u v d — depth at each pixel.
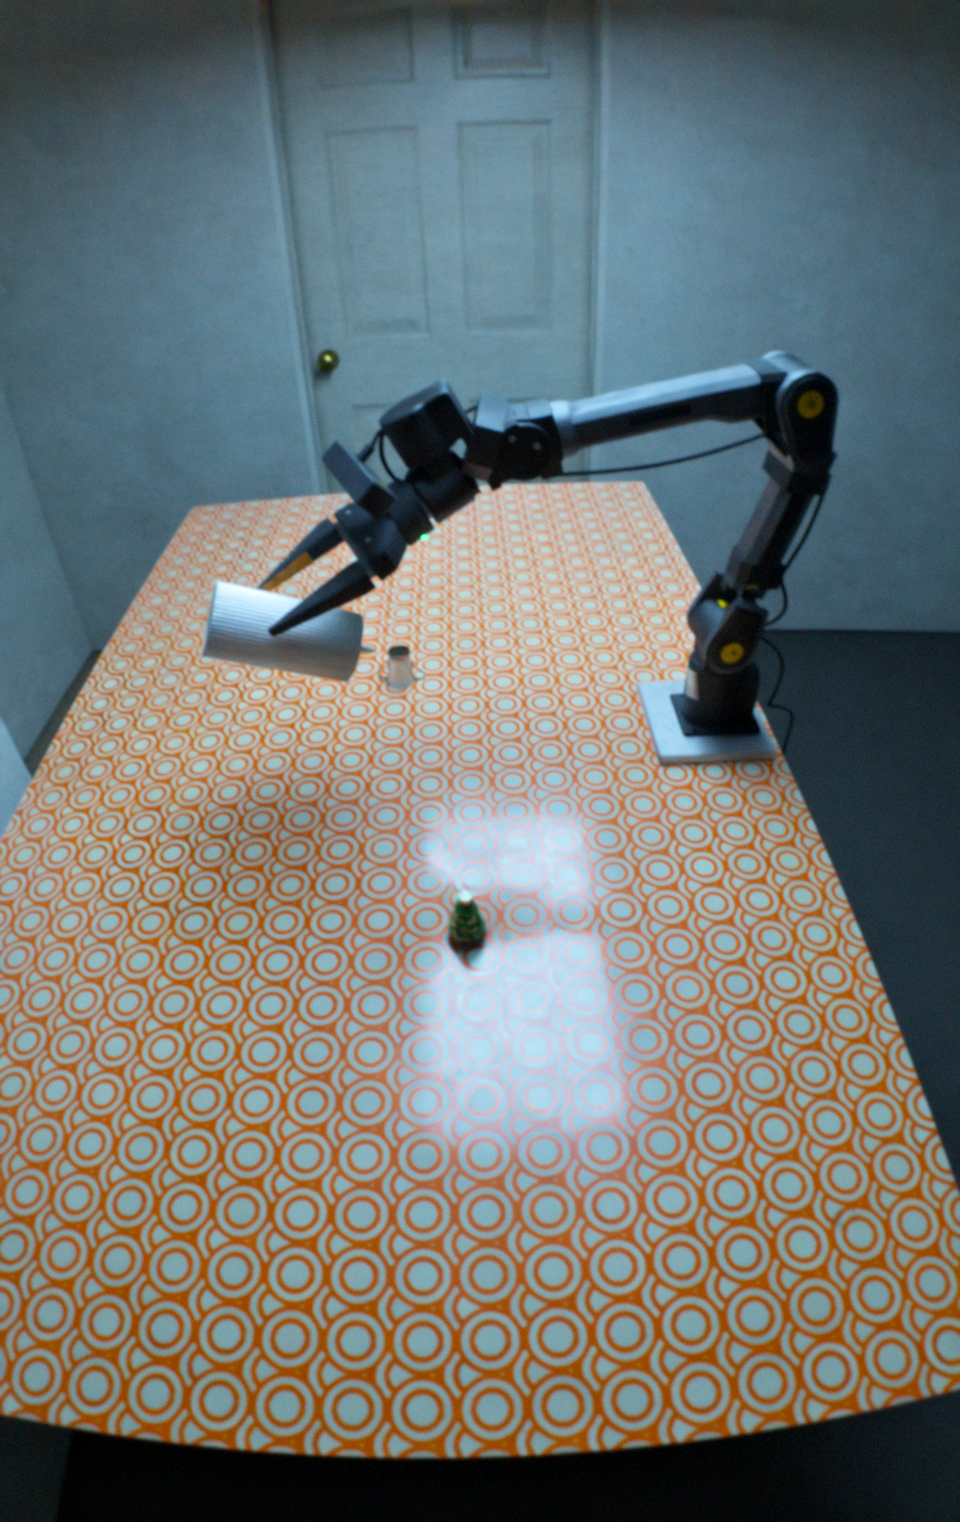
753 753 0.898
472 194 1.855
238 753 0.954
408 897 0.777
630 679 1.035
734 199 1.760
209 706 1.031
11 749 1.075
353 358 2.163
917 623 2.632
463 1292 0.494
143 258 1.871
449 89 1.664
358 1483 0.951
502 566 1.287
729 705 0.910
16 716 2.263
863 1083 0.594
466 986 0.696
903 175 1.667
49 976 0.709
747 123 1.625
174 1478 0.944
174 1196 0.549
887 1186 0.525
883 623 2.639
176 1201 0.546
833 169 1.680
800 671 2.492
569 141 1.748
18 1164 0.562
